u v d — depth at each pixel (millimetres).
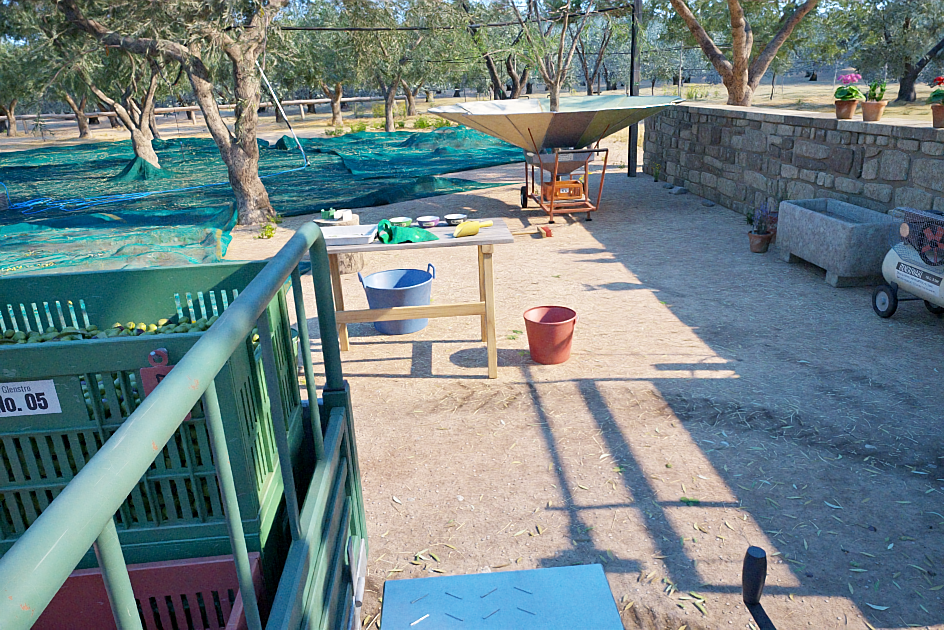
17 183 12944
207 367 557
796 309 4257
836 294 4509
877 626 1849
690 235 6302
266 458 992
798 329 3945
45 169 15335
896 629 1836
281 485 1042
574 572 990
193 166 14409
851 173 5177
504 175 10795
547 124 6781
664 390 3275
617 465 2669
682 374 3438
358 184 10581
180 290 1135
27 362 797
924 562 2070
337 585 1078
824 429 2858
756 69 10468
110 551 404
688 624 1889
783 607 1930
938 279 3618
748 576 828
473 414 3134
